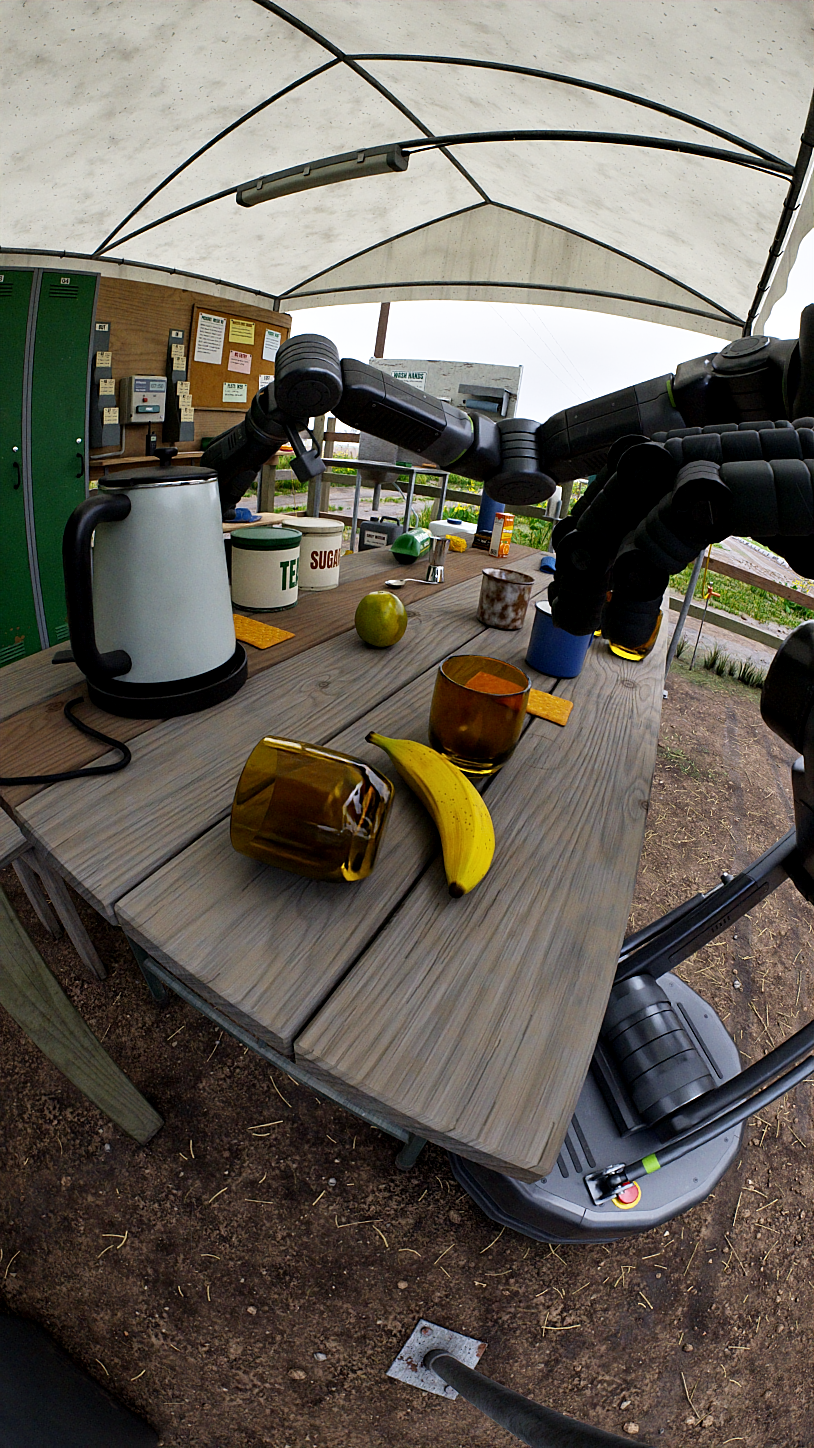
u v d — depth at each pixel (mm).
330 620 722
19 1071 676
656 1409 268
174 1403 253
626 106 555
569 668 640
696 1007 768
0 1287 311
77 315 1259
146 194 1139
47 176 728
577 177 1092
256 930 277
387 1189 668
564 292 1933
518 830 385
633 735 544
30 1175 518
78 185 873
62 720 424
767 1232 534
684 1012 759
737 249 1018
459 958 281
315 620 715
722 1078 642
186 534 399
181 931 266
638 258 1644
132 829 326
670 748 2126
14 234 958
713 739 2276
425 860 348
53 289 1100
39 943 934
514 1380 364
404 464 3042
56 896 754
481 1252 576
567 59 432
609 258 1732
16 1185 489
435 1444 257
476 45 468
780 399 332
